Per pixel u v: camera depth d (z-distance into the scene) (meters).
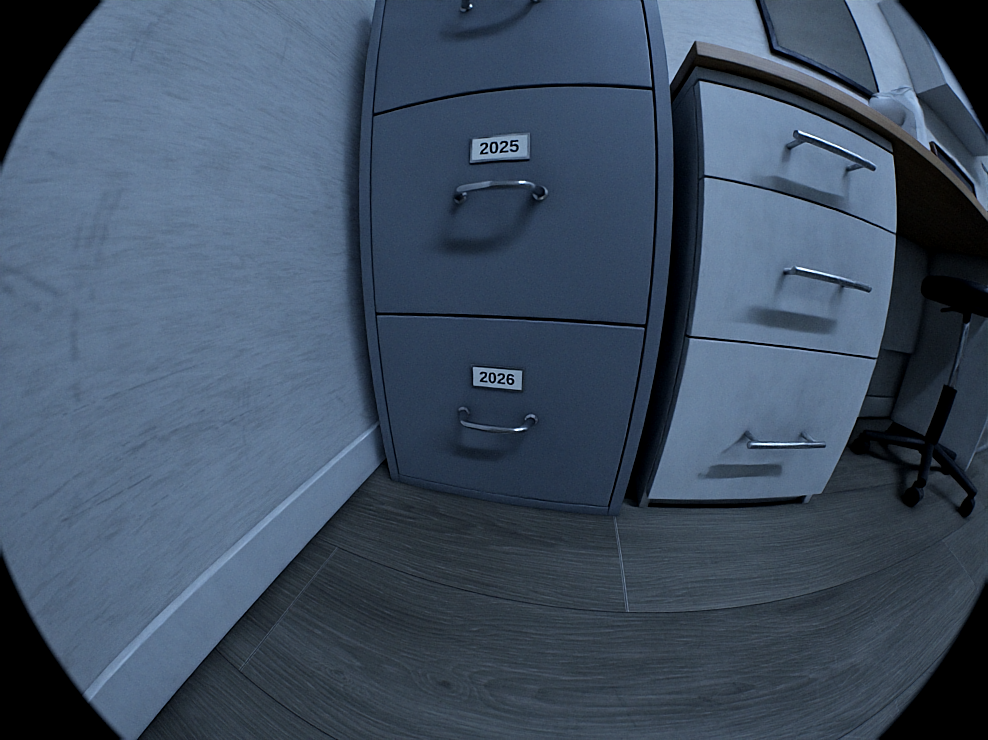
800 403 0.327
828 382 0.305
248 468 0.288
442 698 0.188
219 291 0.243
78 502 0.080
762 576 0.278
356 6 0.286
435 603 0.303
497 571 0.357
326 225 0.397
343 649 0.223
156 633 0.103
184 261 0.195
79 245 0.085
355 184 0.444
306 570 0.318
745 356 0.334
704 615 0.252
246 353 0.289
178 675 0.099
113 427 0.130
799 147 0.225
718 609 0.254
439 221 0.367
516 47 0.269
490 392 0.428
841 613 0.162
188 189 0.179
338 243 0.432
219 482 0.244
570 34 0.248
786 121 0.219
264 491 0.310
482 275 0.378
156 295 0.171
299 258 0.357
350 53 0.328
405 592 0.314
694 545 0.366
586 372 0.387
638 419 0.390
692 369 0.359
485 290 0.384
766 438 0.357
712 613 0.251
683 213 0.354
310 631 0.234
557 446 0.432
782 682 0.127
